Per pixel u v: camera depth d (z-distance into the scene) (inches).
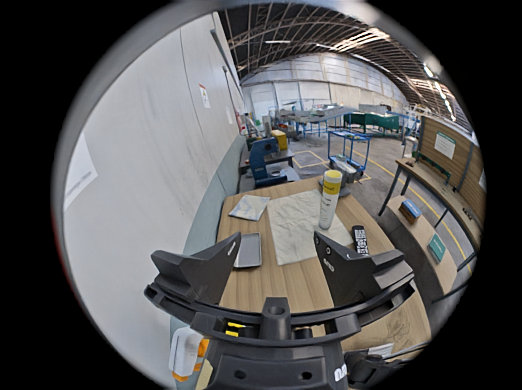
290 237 17.73
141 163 7.50
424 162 26.80
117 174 4.67
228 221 22.73
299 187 27.21
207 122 26.46
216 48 35.39
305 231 18.01
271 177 42.20
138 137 6.74
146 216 7.59
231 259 3.82
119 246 3.91
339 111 163.36
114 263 2.92
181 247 11.43
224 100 50.80
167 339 2.94
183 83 13.52
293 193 25.91
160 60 5.39
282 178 41.86
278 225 19.97
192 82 16.91
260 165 39.53
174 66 9.15
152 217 8.34
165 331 3.48
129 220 5.55
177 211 12.51
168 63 7.36
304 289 11.43
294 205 22.92
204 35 15.56
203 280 2.33
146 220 7.49
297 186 27.64
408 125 149.44
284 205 23.43
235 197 28.63
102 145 2.71
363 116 154.29
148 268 5.95
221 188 30.50
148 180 8.44
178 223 12.17
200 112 22.24
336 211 19.71
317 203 22.18
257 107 561.12
